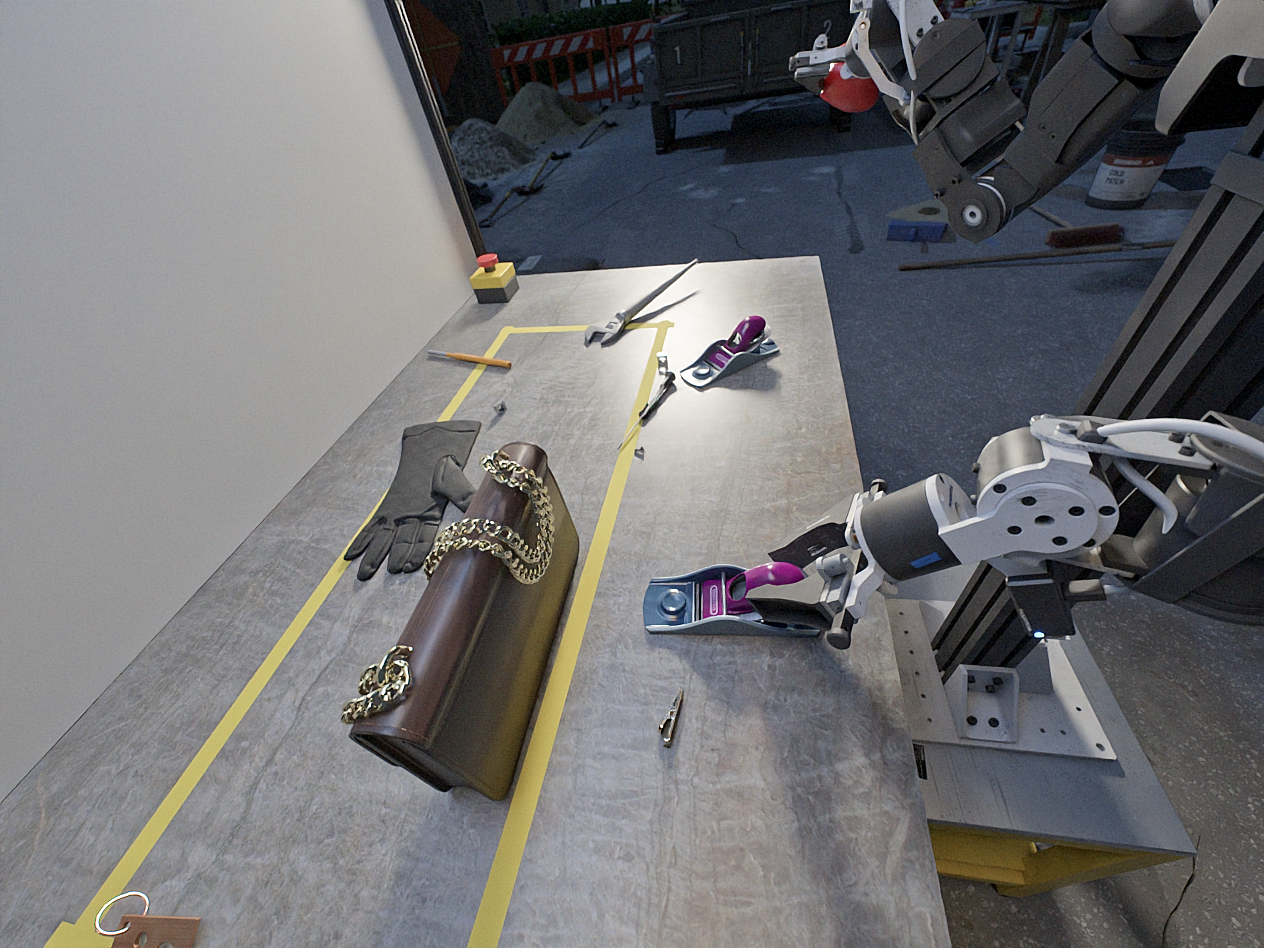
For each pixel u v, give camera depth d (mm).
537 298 969
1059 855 667
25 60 394
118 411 460
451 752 282
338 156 691
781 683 376
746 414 617
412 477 605
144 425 480
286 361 624
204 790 380
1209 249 283
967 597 577
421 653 278
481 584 316
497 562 332
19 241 394
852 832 306
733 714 365
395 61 792
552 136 6809
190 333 516
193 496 524
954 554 284
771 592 358
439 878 319
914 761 328
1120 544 268
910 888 284
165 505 499
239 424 569
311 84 646
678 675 392
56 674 424
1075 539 242
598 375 732
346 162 704
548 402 699
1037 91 403
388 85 779
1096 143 402
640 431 622
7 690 396
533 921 297
